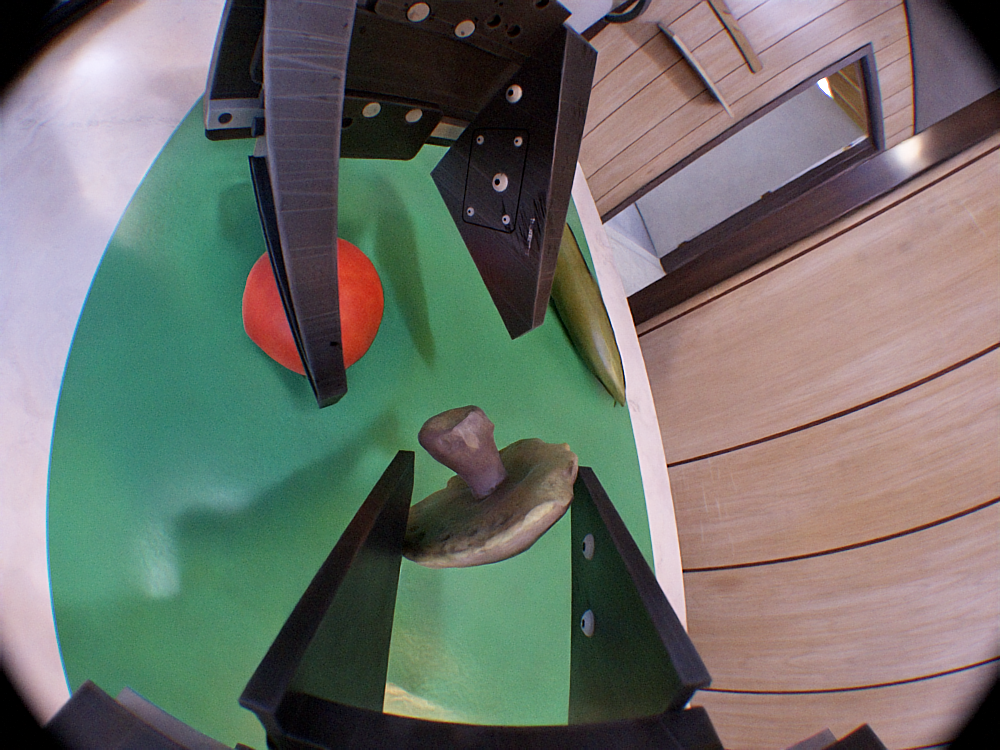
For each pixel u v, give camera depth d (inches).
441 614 5.86
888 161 10.57
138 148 4.48
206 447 4.49
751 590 15.94
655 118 56.01
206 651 3.27
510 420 8.52
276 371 5.63
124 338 3.94
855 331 13.44
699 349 21.06
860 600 10.75
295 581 4.63
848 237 13.54
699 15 34.49
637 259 98.16
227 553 4.14
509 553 3.01
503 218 4.40
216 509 4.28
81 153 3.45
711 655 16.57
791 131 71.93
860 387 13.08
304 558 4.87
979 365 7.52
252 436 5.04
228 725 2.85
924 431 9.93
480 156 4.35
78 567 2.42
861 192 12.28
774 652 13.60
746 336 18.64
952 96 20.46
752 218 85.78
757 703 13.06
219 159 5.79
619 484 10.21
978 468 7.05
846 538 12.40
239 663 3.50
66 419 2.95
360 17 2.16
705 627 17.49
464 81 3.60
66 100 2.93
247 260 5.79
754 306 18.30
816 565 13.35
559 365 10.30
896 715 5.99
